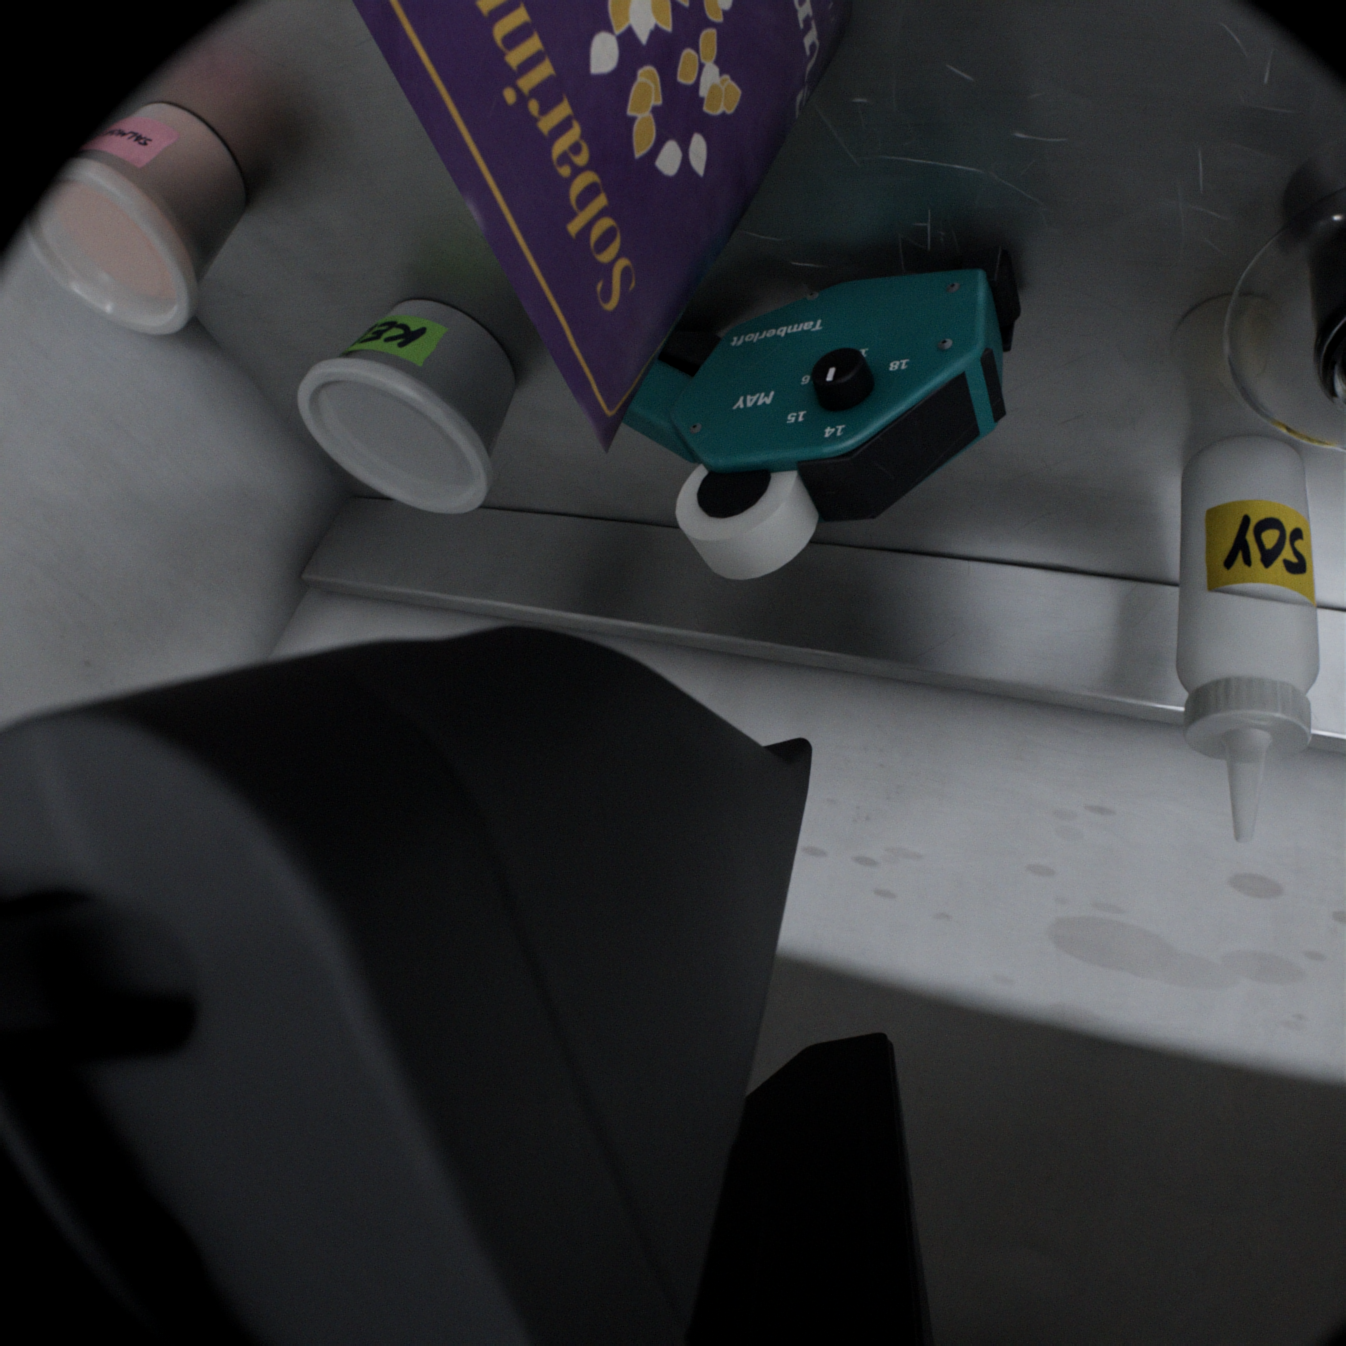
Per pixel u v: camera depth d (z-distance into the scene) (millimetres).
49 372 408
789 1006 419
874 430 275
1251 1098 352
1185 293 296
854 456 275
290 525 616
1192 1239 330
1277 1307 305
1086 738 455
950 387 276
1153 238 281
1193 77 222
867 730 485
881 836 452
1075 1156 358
